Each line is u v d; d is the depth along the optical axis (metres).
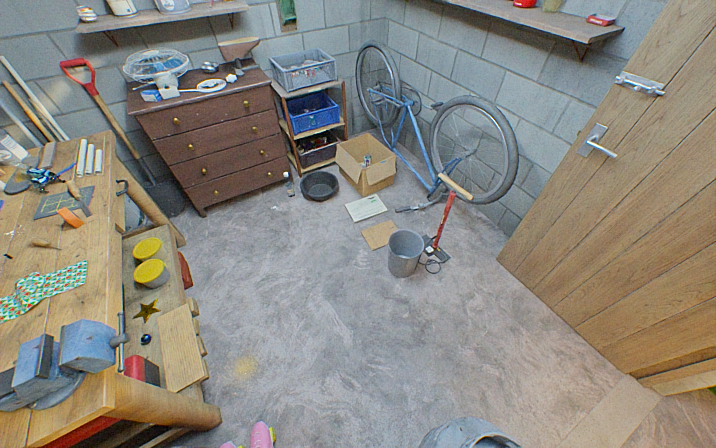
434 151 1.920
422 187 2.393
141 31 1.620
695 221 0.966
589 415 1.331
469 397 1.382
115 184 1.275
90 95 1.689
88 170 1.194
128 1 1.429
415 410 1.349
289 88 1.947
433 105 1.915
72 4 1.427
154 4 1.575
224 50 1.691
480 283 1.792
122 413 0.822
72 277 0.869
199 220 2.162
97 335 0.666
